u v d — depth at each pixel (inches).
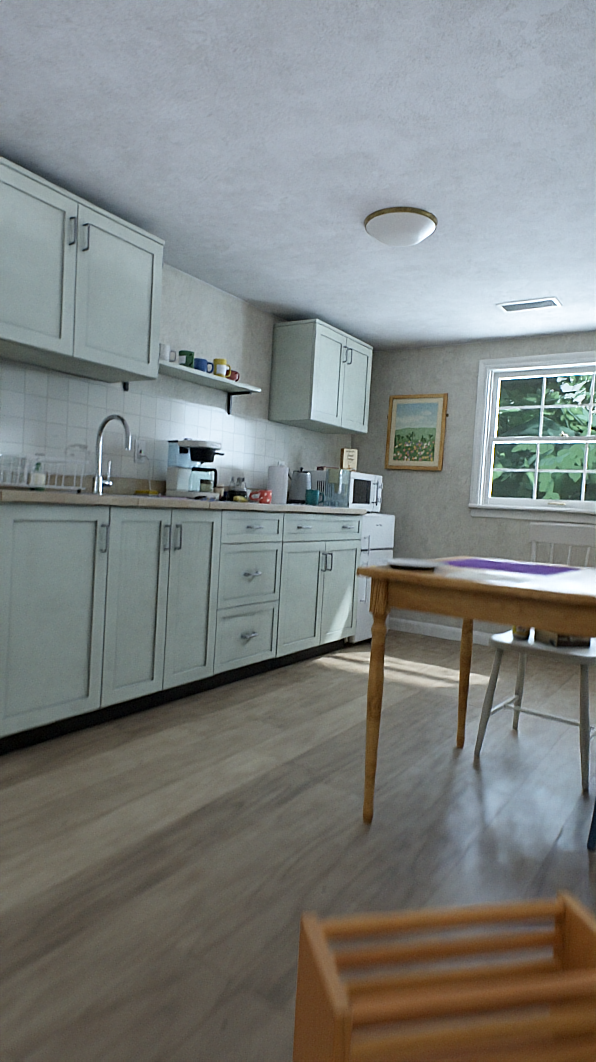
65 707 93.19
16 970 50.34
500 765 95.65
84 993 48.38
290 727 106.18
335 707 117.96
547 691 137.58
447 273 131.56
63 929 55.08
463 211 104.39
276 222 112.22
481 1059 32.33
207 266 135.35
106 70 75.30
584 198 98.42
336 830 73.77
